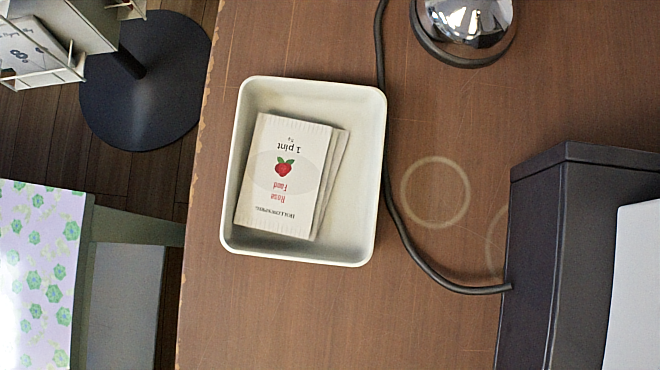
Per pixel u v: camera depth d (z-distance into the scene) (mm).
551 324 269
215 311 371
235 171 362
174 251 1291
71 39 761
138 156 1322
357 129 382
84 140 1330
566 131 385
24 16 652
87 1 699
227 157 385
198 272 374
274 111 385
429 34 372
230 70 393
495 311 369
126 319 1040
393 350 366
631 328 236
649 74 392
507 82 391
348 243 372
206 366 365
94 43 792
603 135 385
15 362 533
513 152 384
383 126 356
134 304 1044
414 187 381
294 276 374
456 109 388
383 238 376
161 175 1316
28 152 1328
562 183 279
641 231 241
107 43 802
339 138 379
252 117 381
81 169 1320
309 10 399
